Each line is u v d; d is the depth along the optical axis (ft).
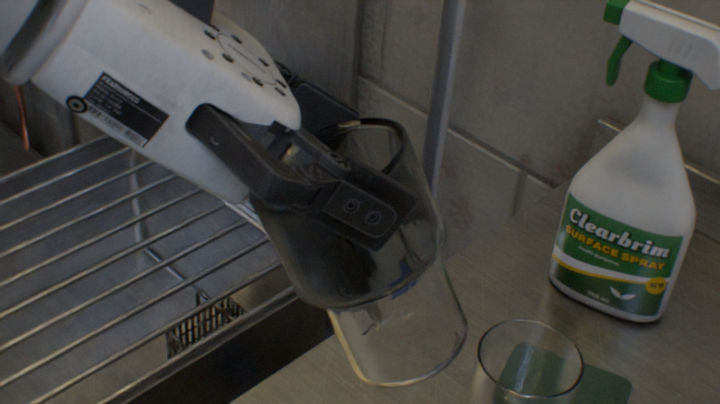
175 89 1.224
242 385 4.599
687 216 2.593
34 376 5.160
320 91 1.622
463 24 3.588
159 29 1.206
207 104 1.252
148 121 1.231
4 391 5.068
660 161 2.526
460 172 3.914
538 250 3.028
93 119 1.225
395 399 2.520
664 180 2.548
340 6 3.950
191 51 1.222
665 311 2.857
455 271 2.923
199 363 4.266
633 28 2.399
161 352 5.359
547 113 3.477
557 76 3.380
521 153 3.641
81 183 5.461
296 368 2.576
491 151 3.765
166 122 1.239
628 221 2.622
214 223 5.298
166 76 1.214
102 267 4.603
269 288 5.162
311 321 4.771
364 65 4.063
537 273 2.944
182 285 4.536
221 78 1.239
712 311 2.873
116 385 5.156
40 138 6.715
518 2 3.371
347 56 4.043
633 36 2.409
